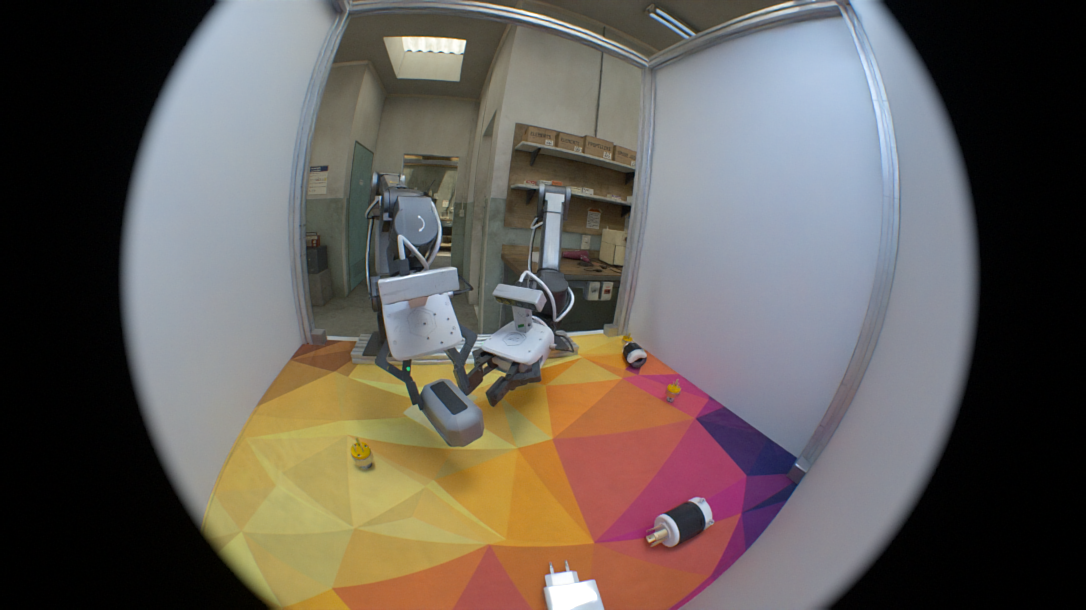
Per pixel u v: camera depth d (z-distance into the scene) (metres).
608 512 0.290
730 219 0.560
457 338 0.340
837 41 0.151
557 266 0.614
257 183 0.304
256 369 0.306
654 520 0.267
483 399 0.537
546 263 0.613
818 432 0.268
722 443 0.416
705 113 0.587
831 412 0.255
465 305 3.335
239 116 0.180
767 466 0.322
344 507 0.202
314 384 0.422
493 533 0.242
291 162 0.428
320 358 0.517
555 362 0.733
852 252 0.270
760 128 0.438
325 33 0.336
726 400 0.539
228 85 0.113
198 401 0.106
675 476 0.351
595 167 2.136
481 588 0.155
